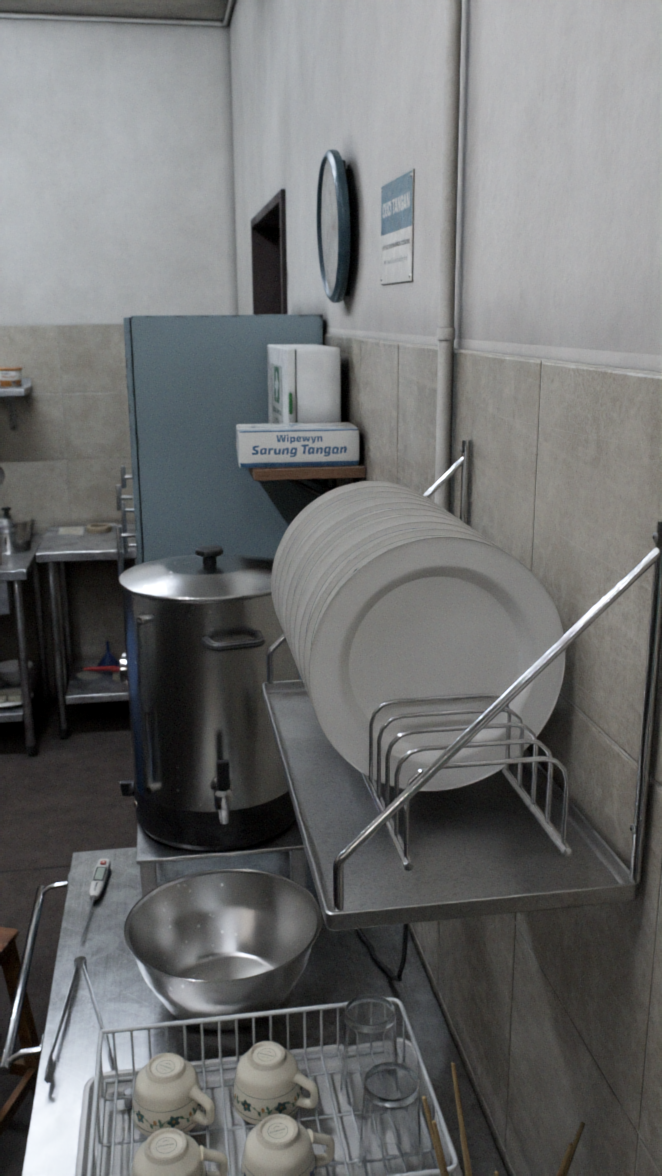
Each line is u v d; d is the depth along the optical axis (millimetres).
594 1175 925
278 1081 1206
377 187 1650
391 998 1319
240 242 4348
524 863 847
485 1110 1265
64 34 4274
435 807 944
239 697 1540
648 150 746
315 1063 1342
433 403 1350
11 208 4410
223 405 2213
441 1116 1125
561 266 916
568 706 934
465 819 921
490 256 1109
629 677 805
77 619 4908
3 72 4273
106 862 1816
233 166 4511
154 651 1532
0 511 4721
